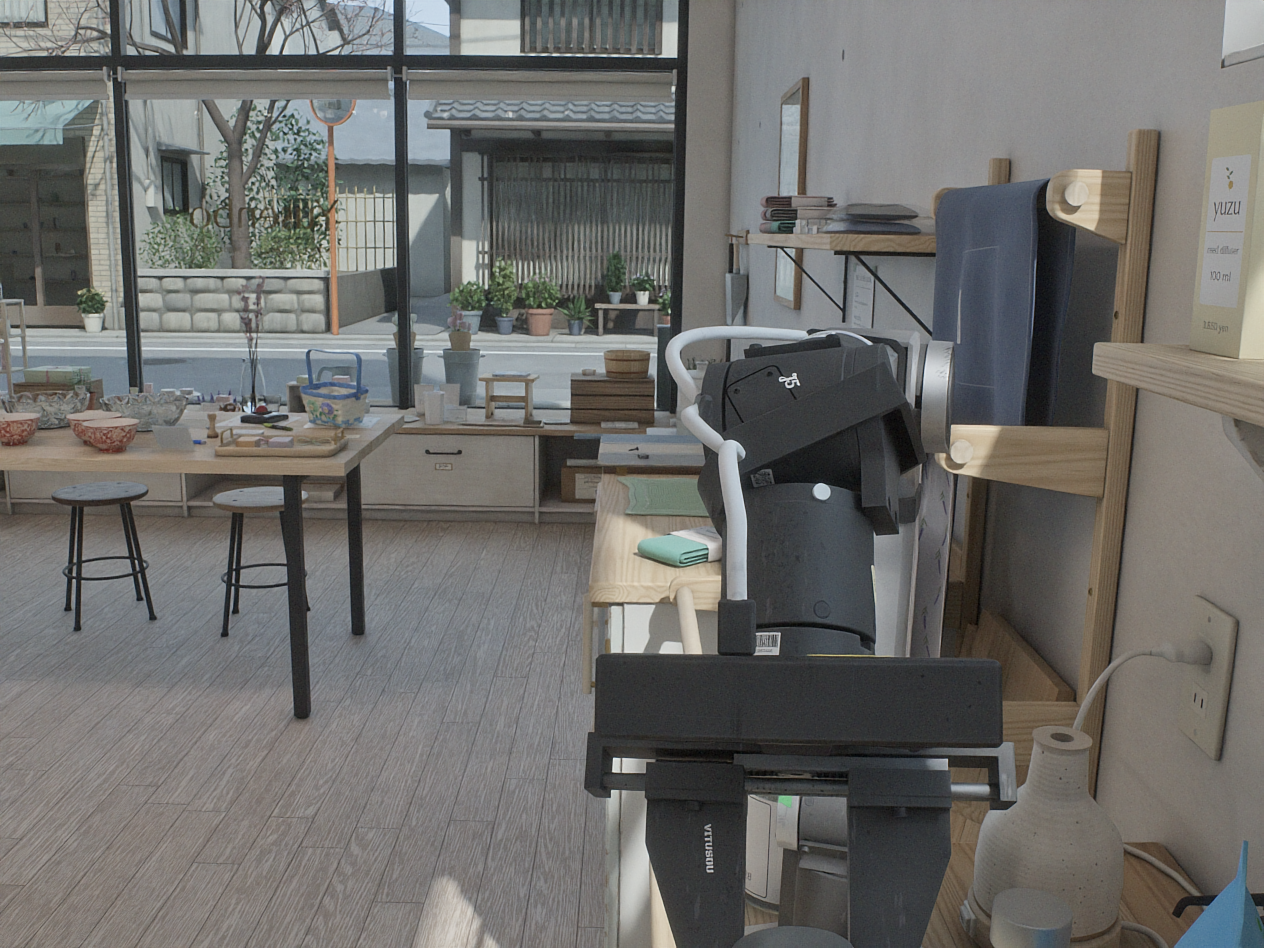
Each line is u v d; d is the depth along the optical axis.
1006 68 1.516
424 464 5.522
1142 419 1.102
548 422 5.606
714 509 0.460
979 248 1.297
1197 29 0.992
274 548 5.073
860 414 0.438
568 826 2.731
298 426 3.671
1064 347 1.307
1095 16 1.218
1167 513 1.047
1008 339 1.183
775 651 0.417
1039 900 0.613
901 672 0.359
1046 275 1.213
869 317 2.371
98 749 3.075
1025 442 1.121
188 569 4.736
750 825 0.914
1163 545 1.054
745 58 5.088
